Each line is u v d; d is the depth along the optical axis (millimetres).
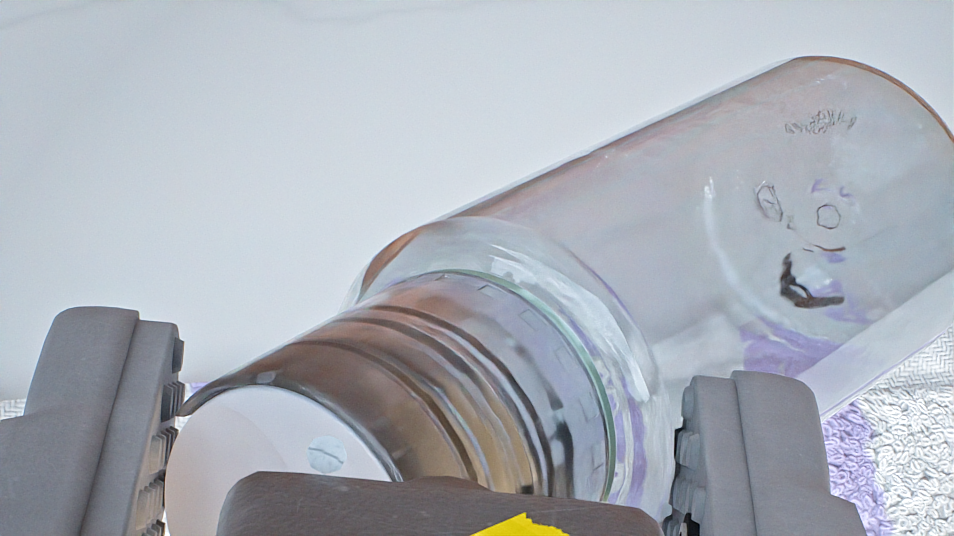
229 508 158
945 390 434
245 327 423
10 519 200
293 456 216
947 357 436
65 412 215
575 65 451
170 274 425
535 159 443
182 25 443
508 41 451
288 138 438
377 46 447
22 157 429
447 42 449
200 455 222
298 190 434
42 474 206
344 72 444
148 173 431
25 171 428
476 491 161
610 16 456
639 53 454
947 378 435
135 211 428
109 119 434
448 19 451
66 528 200
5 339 416
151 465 216
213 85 439
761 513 214
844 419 429
